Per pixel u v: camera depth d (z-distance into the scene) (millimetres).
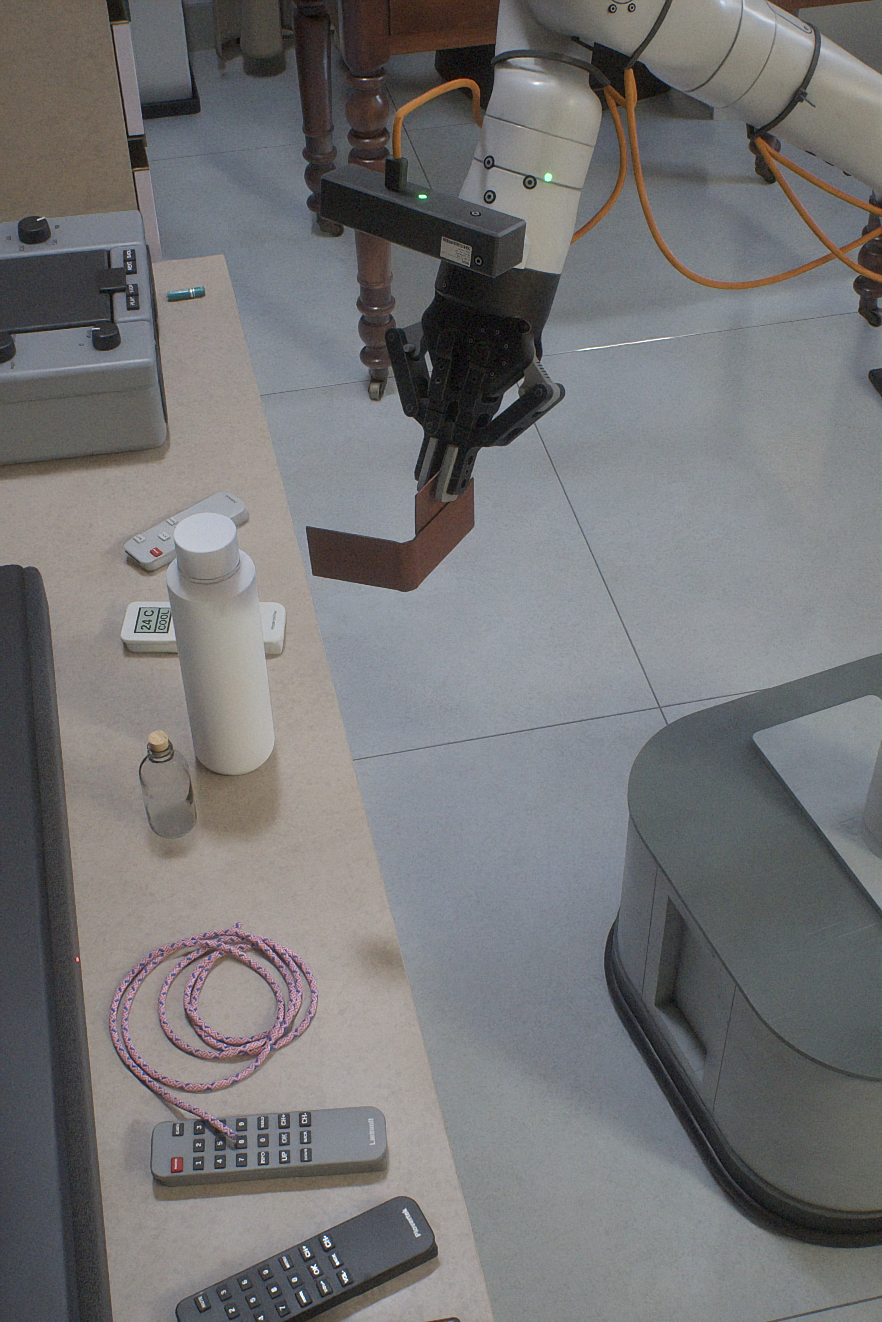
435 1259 1130
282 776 1437
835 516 2482
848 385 2711
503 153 1033
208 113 3395
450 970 1924
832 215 3083
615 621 2329
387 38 2295
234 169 3233
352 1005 1273
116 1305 1111
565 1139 1772
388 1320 1101
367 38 2289
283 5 3500
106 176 1948
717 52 1042
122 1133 1200
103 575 1622
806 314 2857
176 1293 1116
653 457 2586
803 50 1064
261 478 1724
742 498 2514
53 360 1675
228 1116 1208
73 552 1646
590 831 2066
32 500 1704
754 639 2300
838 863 1645
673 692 2231
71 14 1815
